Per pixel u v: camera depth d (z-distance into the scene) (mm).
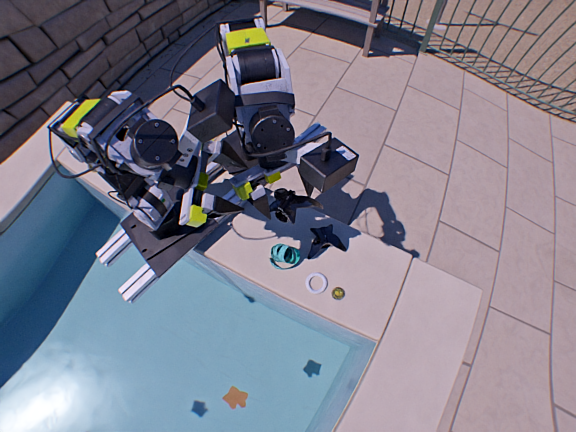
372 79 1848
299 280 745
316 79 1828
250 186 478
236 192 487
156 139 335
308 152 386
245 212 826
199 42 2048
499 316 1169
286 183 1475
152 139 332
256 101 381
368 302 720
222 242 787
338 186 1472
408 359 652
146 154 327
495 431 951
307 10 2295
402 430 569
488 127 1710
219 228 804
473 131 1682
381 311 709
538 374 1042
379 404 603
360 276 750
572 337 1112
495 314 1175
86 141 345
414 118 1699
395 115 1704
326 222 816
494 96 1874
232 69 377
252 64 387
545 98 1924
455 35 2267
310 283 742
